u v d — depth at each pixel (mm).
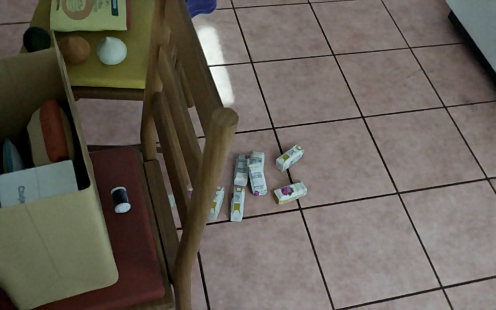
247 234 1612
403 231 1679
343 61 2136
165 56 936
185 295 1033
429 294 1556
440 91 2090
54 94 970
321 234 1640
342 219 1681
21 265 827
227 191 1699
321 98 1996
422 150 1893
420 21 2351
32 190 829
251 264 1554
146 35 1421
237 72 2032
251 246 1589
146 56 1372
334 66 2112
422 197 1767
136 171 1158
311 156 1822
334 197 1729
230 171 1747
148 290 994
